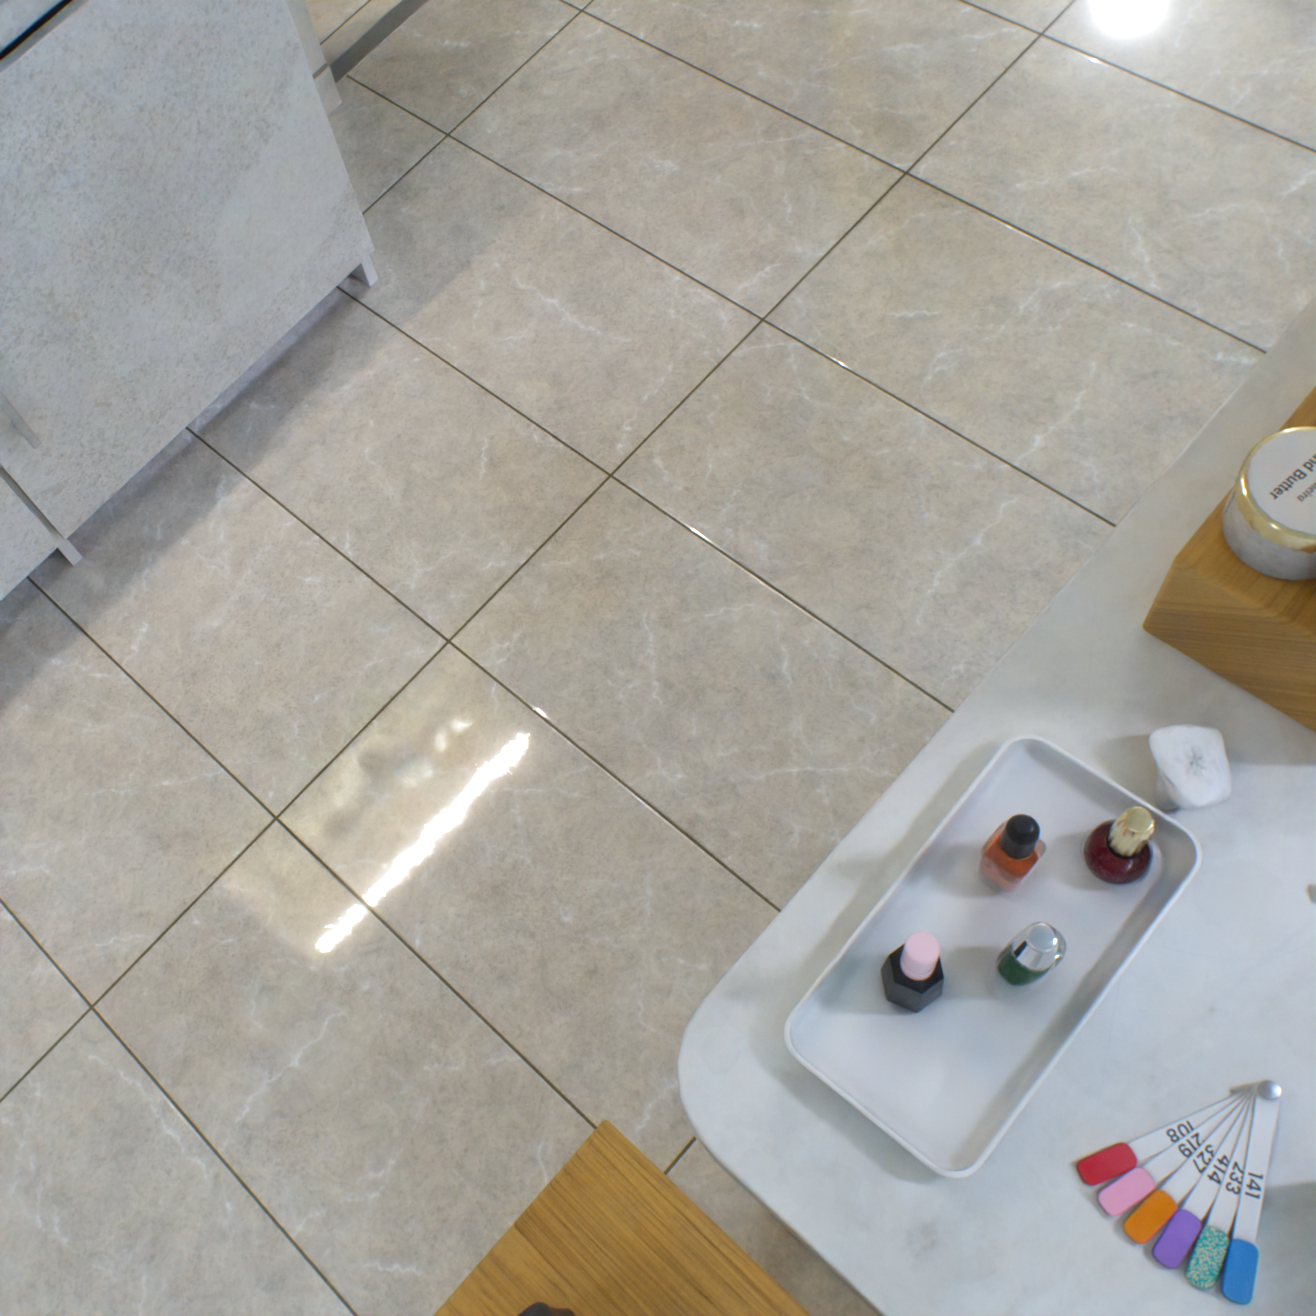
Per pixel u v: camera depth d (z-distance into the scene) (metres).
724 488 1.859
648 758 1.717
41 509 1.883
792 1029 0.822
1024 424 1.808
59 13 1.504
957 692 1.673
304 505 1.987
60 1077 1.696
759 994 0.846
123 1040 1.699
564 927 1.648
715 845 1.653
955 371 1.863
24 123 1.532
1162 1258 0.741
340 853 1.747
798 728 1.694
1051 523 1.742
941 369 1.869
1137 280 1.866
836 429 1.862
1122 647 0.893
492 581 1.870
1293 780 0.836
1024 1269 0.756
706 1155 1.509
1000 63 2.073
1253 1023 0.785
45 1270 1.600
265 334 1.999
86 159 1.616
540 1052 1.592
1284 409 0.940
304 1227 1.562
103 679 1.930
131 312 1.797
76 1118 1.669
